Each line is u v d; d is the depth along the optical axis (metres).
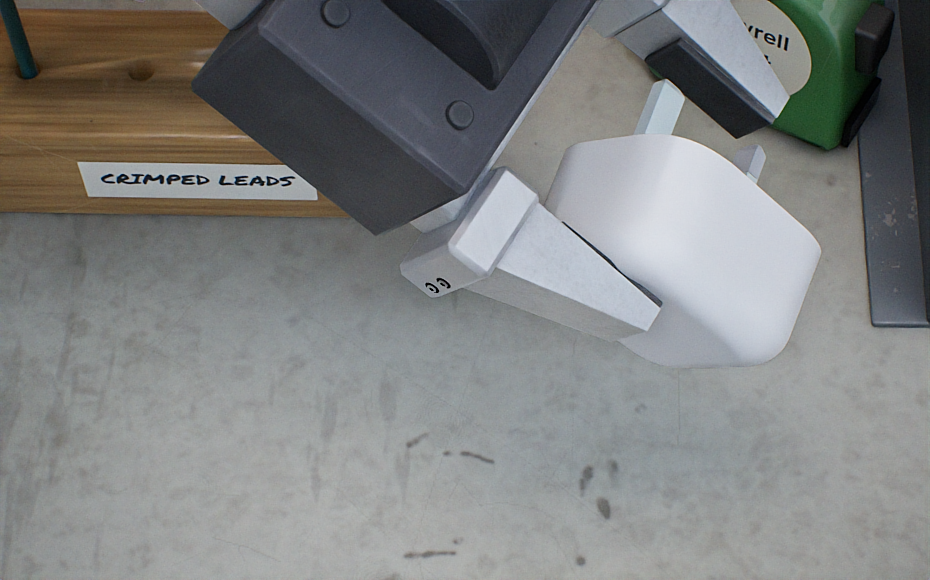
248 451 0.597
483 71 0.447
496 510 0.584
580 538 0.579
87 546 0.583
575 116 0.658
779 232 0.493
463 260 0.456
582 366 0.609
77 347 0.618
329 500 0.588
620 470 0.590
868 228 0.628
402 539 0.581
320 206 0.633
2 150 0.615
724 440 0.594
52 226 0.642
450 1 0.432
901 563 0.572
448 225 0.467
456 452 0.595
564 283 0.470
